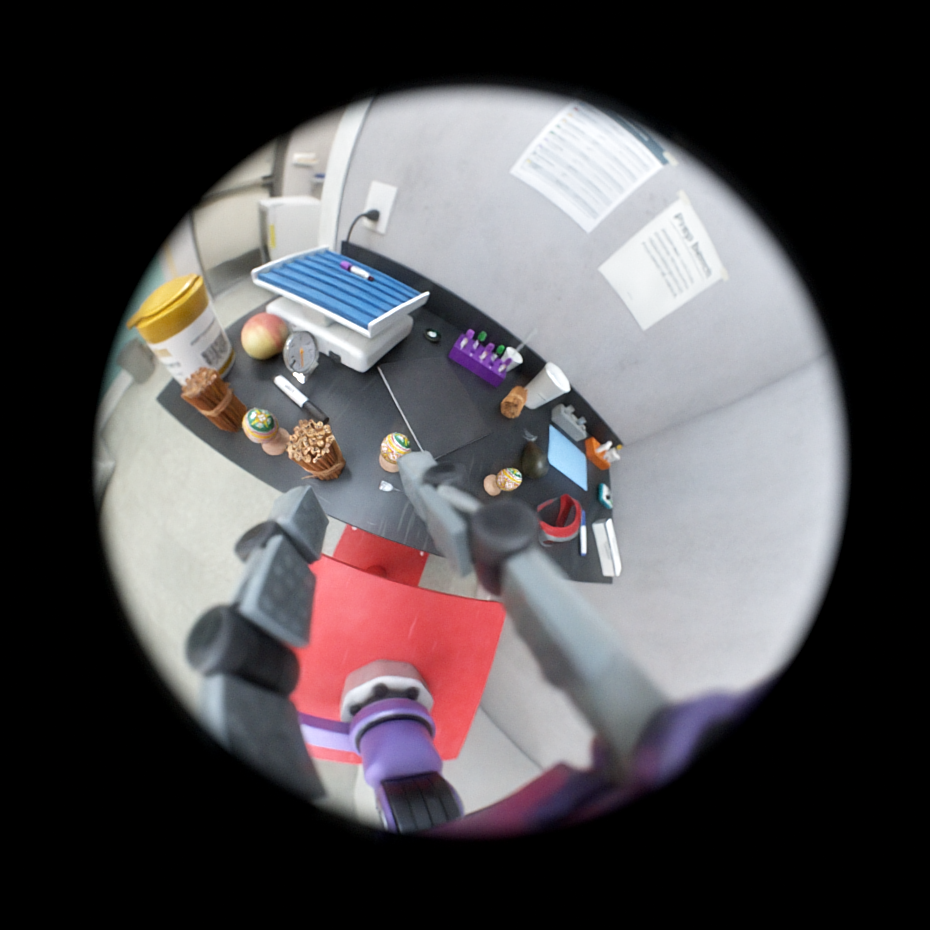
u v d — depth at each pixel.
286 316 0.201
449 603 0.292
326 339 0.236
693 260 0.142
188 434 0.471
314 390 0.252
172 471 0.373
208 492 0.513
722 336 0.224
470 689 0.238
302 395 0.227
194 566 0.353
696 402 0.417
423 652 0.237
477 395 0.442
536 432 0.517
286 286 0.155
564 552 0.426
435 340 0.423
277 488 0.190
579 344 0.450
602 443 0.750
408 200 0.208
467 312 0.449
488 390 0.469
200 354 0.102
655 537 0.476
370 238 0.289
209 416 0.125
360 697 0.136
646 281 0.242
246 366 0.190
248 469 0.171
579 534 0.480
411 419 0.321
